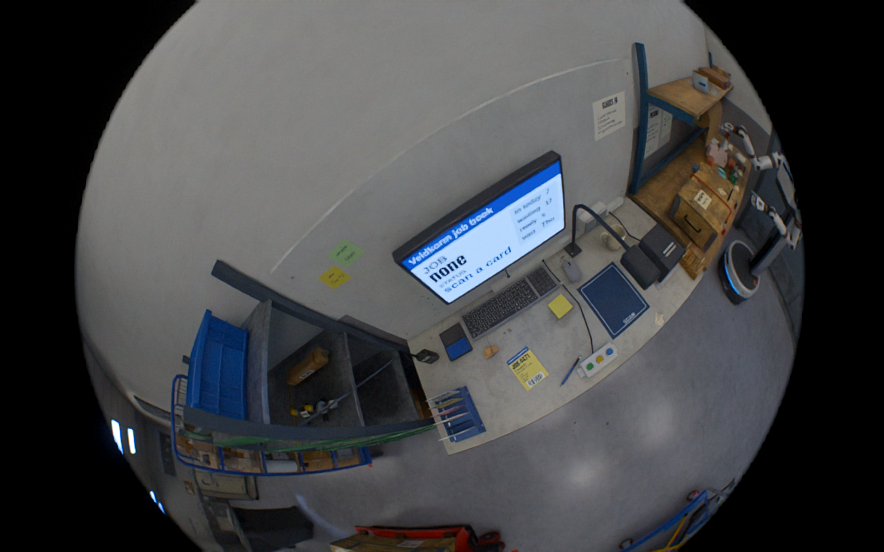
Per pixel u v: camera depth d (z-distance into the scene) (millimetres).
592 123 489
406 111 387
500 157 512
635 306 643
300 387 773
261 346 446
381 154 442
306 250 509
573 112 450
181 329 479
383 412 927
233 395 356
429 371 935
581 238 883
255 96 229
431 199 543
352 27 209
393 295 770
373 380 1039
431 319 991
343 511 1374
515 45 308
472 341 905
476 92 392
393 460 1575
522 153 520
